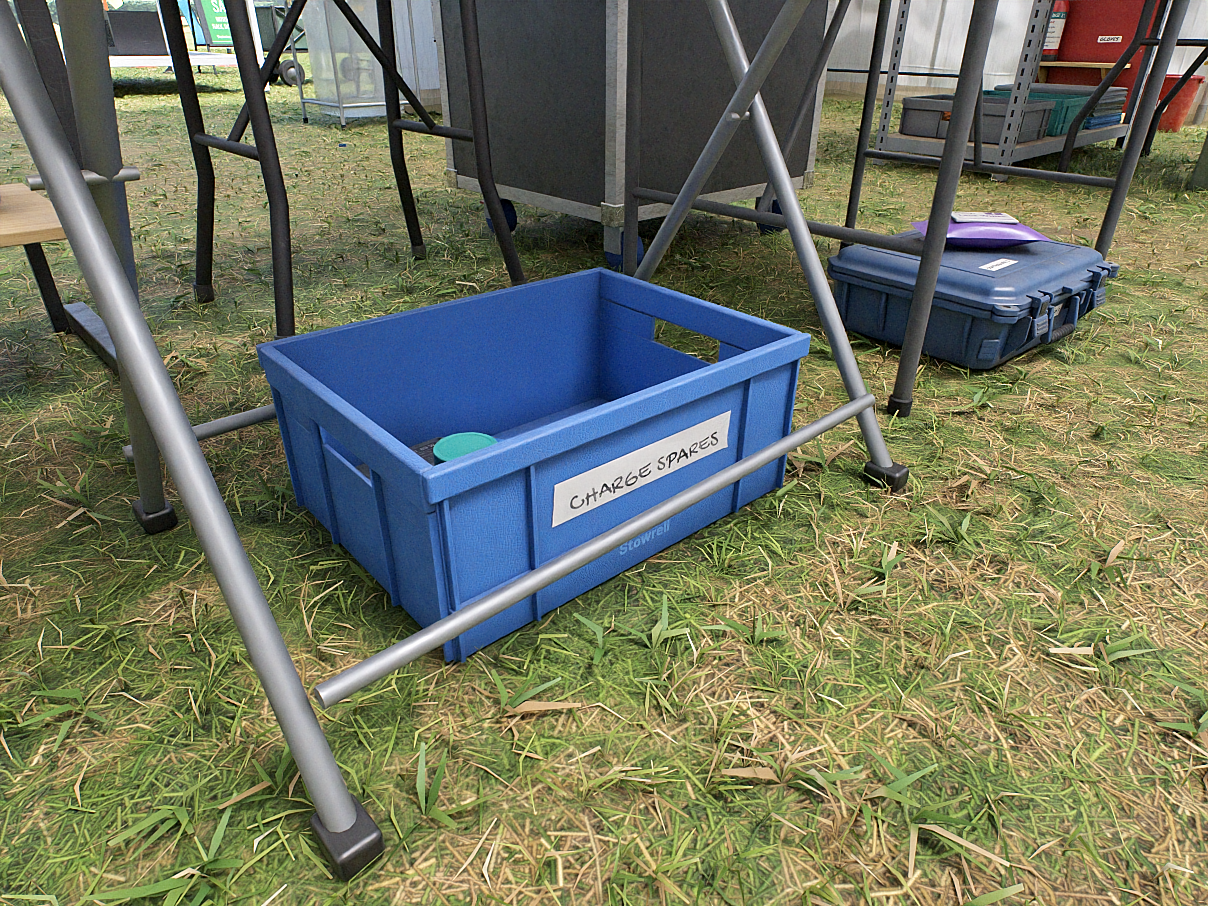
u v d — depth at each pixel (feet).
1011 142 7.808
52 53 2.547
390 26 4.279
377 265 4.925
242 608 1.359
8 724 1.687
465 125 5.253
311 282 4.622
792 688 1.806
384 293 4.372
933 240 2.758
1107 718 1.737
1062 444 2.899
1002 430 2.996
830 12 5.165
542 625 1.987
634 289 2.793
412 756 1.625
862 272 3.657
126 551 2.245
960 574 2.144
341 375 2.362
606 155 4.375
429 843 1.453
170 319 4.014
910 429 2.995
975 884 1.394
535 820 1.497
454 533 1.690
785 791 1.561
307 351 2.261
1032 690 1.809
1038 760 1.634
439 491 1.584
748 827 1.489
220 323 3.969
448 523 1.641
